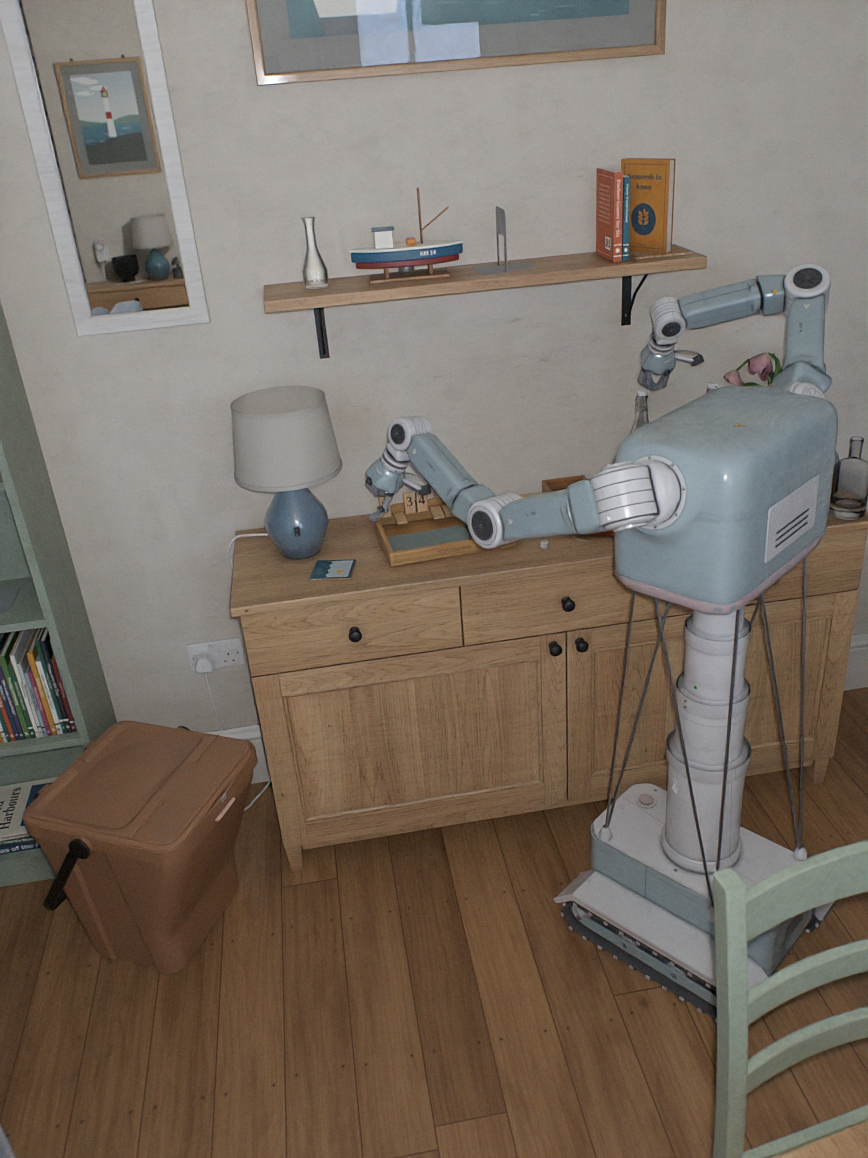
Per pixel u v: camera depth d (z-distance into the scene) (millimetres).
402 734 2351
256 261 2199
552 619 2261
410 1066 1992
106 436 2325
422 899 2393
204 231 2153
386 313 2300
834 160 2306
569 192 2241
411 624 2205
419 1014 2101
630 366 2459
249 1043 2066
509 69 2103
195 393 2313
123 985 2224
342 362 2336
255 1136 1882
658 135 2215
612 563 2200
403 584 2141
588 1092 1915
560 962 2197
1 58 1945
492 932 2287
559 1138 1837
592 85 2145
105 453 2344
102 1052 2072
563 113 2162
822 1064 1934
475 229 2245
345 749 2344
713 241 2348
